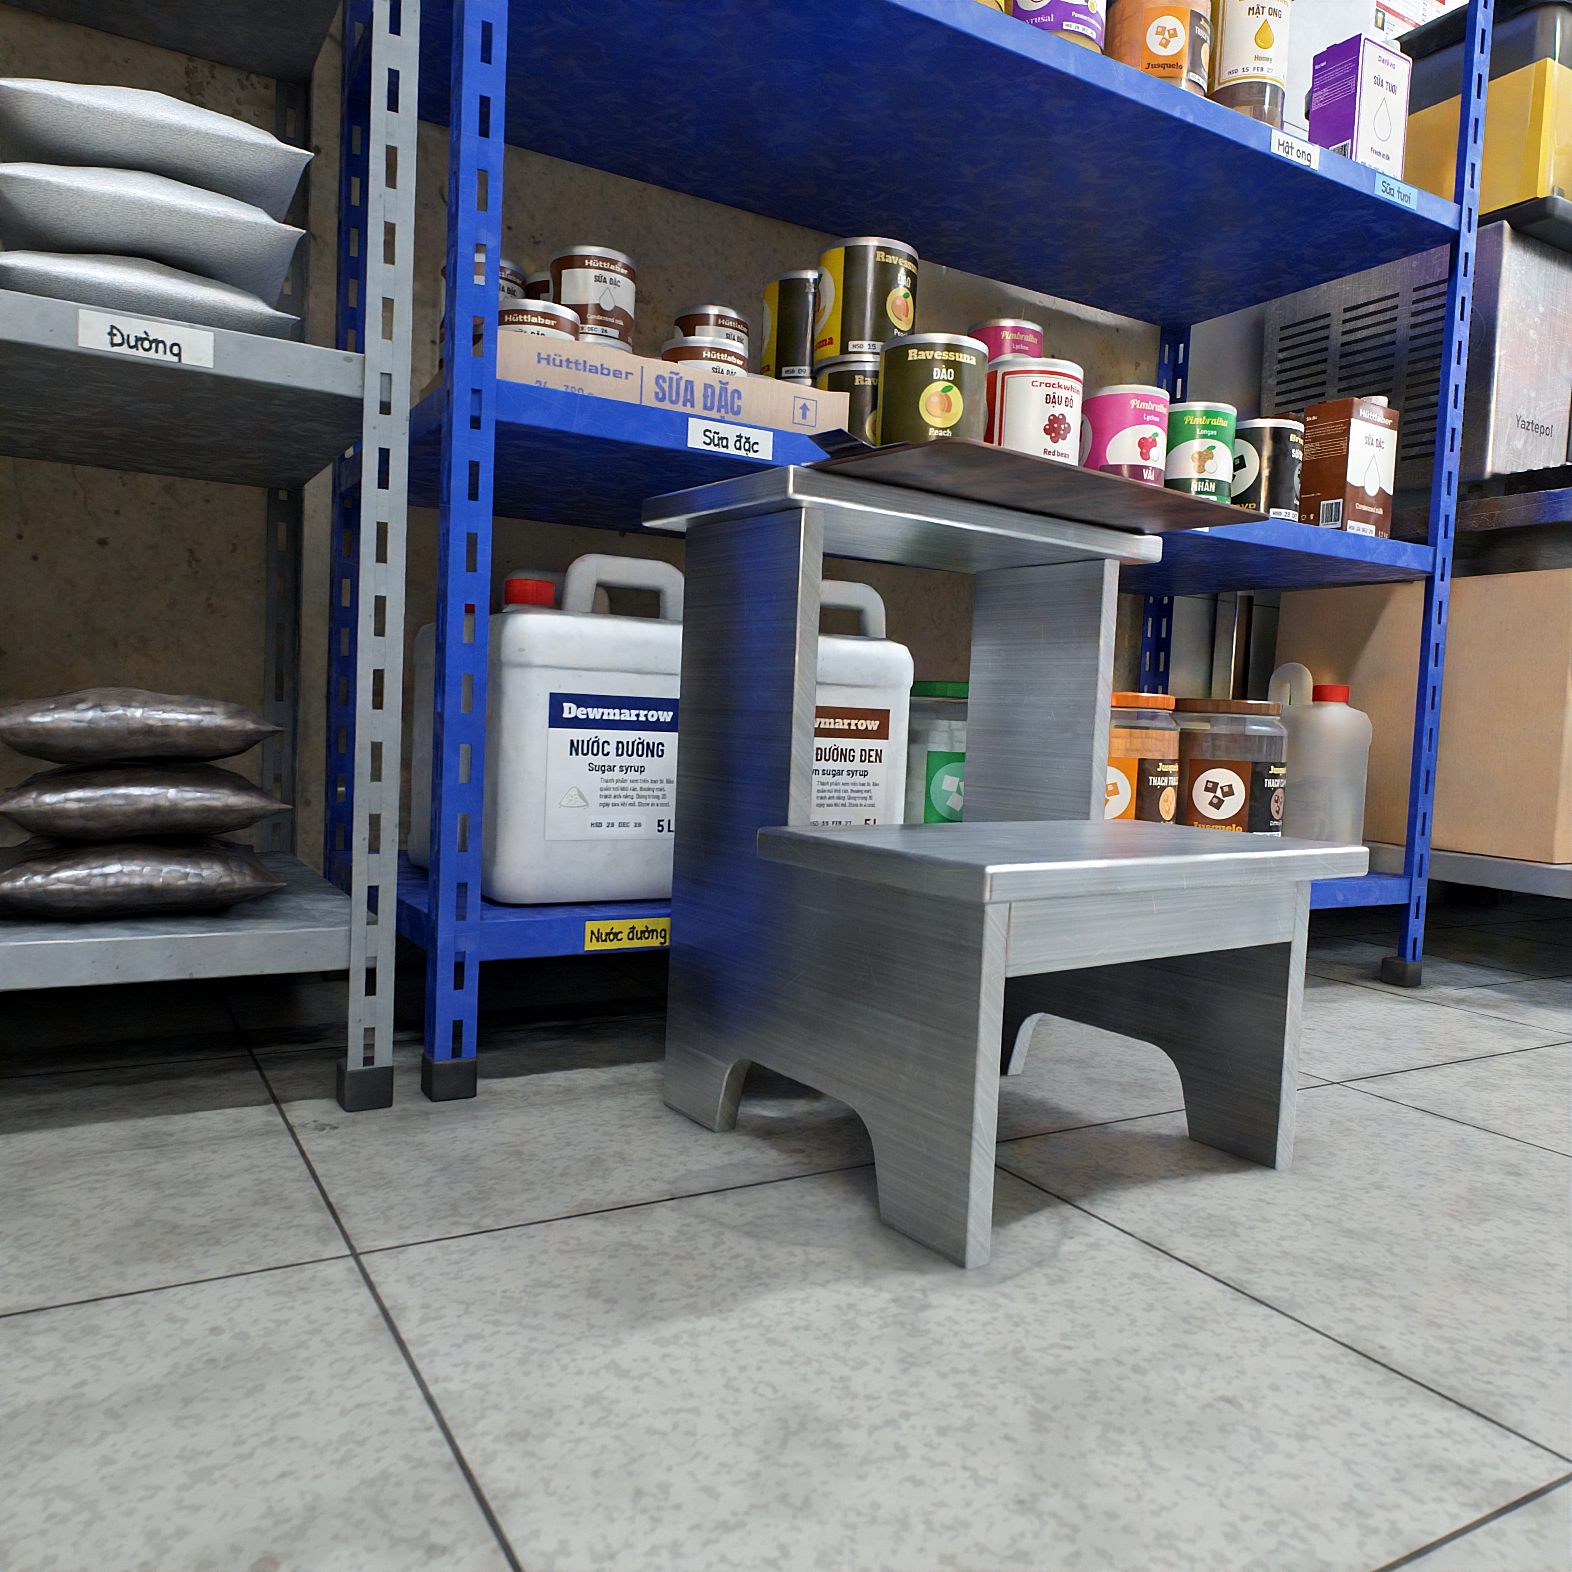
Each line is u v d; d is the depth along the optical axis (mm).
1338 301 1755
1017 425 1175
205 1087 901
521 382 965
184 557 1204
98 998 1143
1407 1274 674
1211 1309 623
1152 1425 516
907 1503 457
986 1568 424
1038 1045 1125
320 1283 608
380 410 865
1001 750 1029
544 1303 598
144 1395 505
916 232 1494
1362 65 1358
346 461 1200
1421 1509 467
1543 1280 674
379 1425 492
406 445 847
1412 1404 542
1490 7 1415
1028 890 625
